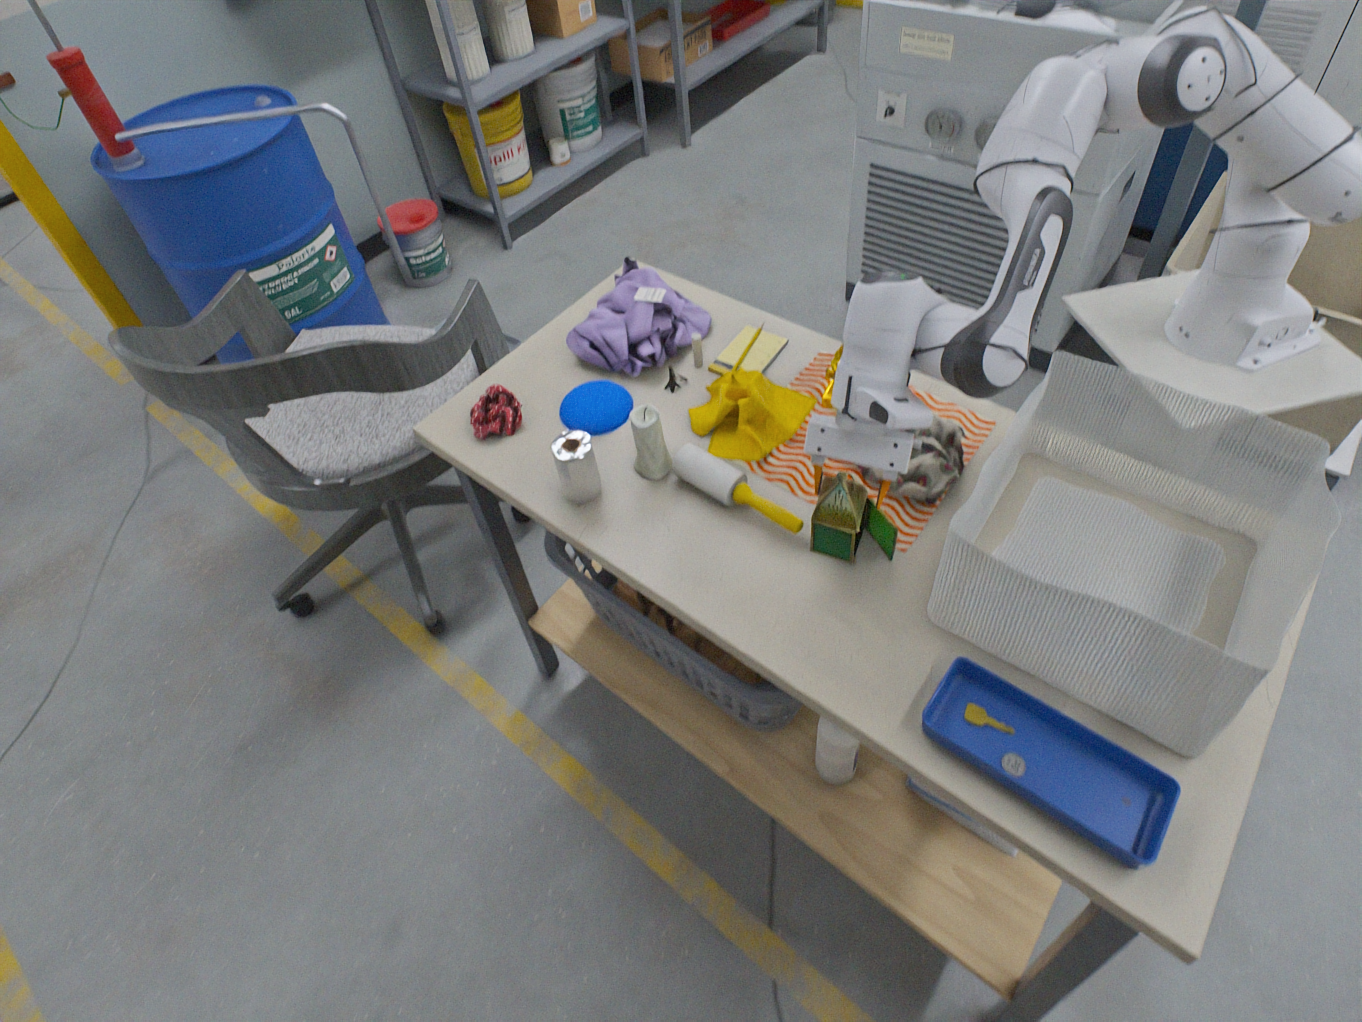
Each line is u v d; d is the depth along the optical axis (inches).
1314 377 49.84
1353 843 60.00
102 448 107.18
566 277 123.69
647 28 152.33
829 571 42.94
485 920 62.68
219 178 87.01
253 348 81.78
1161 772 32.93
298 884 66.03
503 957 60.79
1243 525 42.17
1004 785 34.22
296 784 71.98
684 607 42.35
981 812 33.86
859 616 40.87
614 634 67.83
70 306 133.35
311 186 96.59
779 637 40.53
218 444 105.24
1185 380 50.84
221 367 56.60
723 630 41.15
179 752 75.36
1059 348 97.39
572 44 126.89
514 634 80.39
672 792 67.95
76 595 89.98
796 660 39.56
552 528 47.76
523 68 122.05
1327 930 56.48
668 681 64.31
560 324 60.78
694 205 134.57
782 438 49.67
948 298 100.28
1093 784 34.01
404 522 82.79
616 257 126.09
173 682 80.75
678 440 50.94
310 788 71.58
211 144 90.71
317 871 66.58
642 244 127.91
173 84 101.40
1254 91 39.90
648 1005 57.70
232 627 84.66
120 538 95.36
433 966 60.87
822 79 163.83
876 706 37.50
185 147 90.90
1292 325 50.54
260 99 97.07
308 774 72.51
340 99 118.90
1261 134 41.33
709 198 135.64
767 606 41.85
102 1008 61.29
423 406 74.72
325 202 99.64
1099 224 86.09
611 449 51.02
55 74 91.87
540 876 64.47
